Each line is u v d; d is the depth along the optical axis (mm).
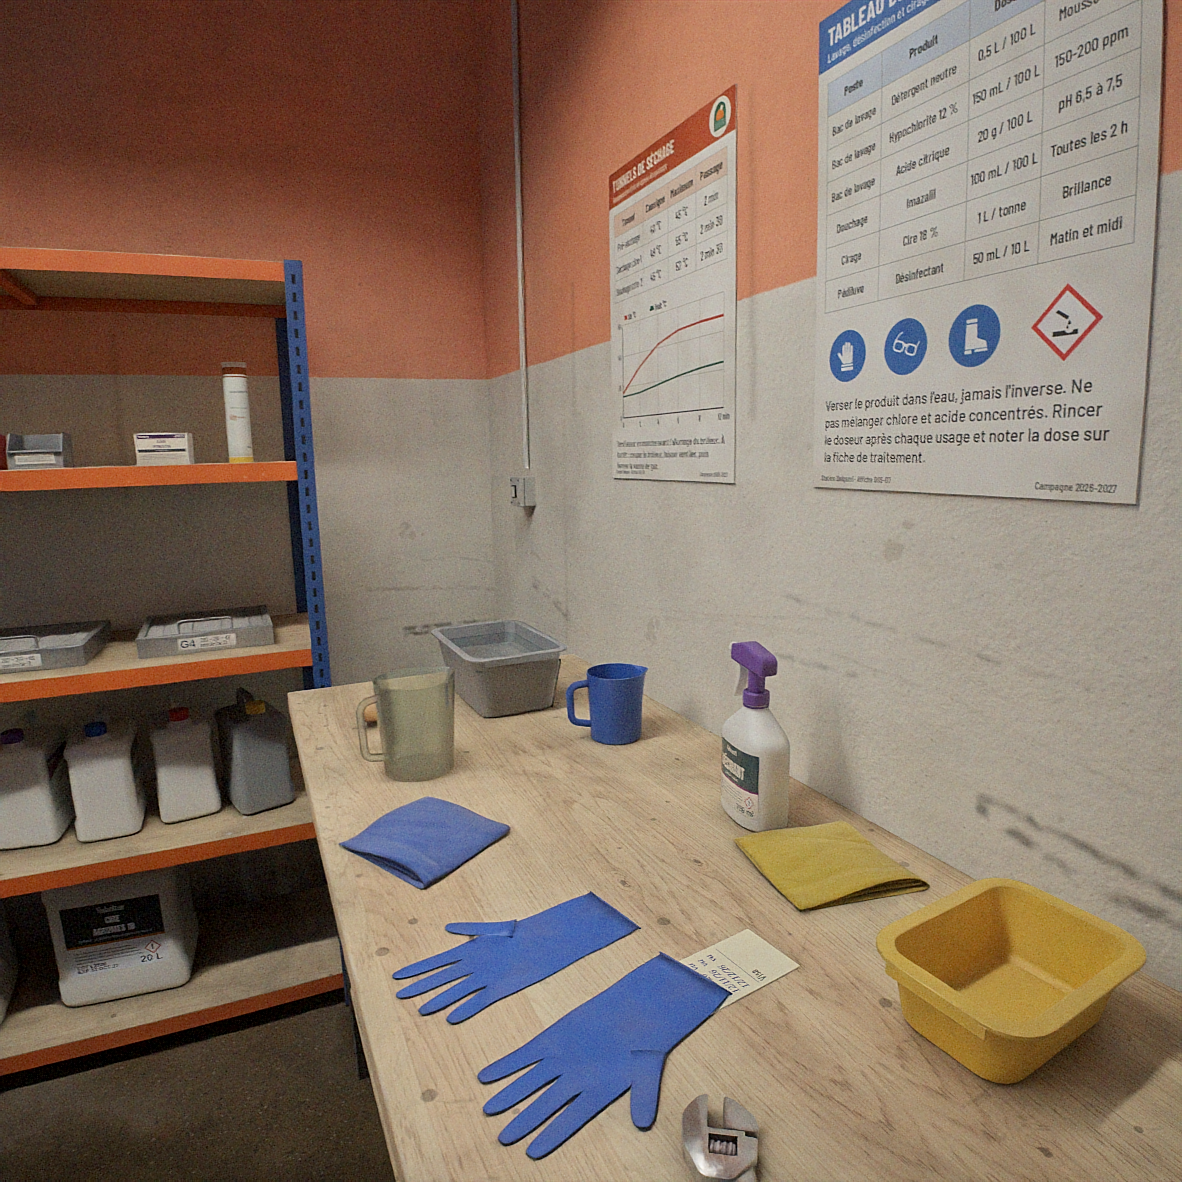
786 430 1054
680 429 1297
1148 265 606
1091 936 619
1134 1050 564
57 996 1738
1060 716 720
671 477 1338
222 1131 1489
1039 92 673
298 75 1909
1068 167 657
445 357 2187
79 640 1635
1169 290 597
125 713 1954
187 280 1658
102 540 1875
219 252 1895
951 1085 543
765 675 920
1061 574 708
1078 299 664
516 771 1136
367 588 2186
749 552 1157
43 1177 1361
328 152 1970
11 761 1584
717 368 1183
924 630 865
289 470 1634
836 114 905
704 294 1196
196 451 1941
